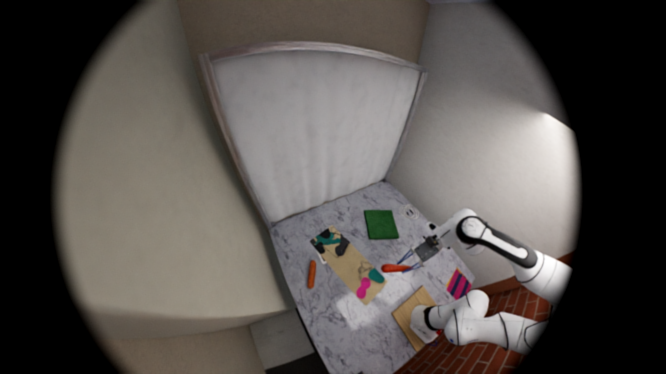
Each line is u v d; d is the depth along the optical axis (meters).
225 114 0.414
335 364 0.456
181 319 0.124
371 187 1.247
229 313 0.223
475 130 0.573
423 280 0.707
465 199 0.768
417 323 0.501
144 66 0.117
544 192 0.281
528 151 0.326
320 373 0.847
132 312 0.059
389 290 0.695
